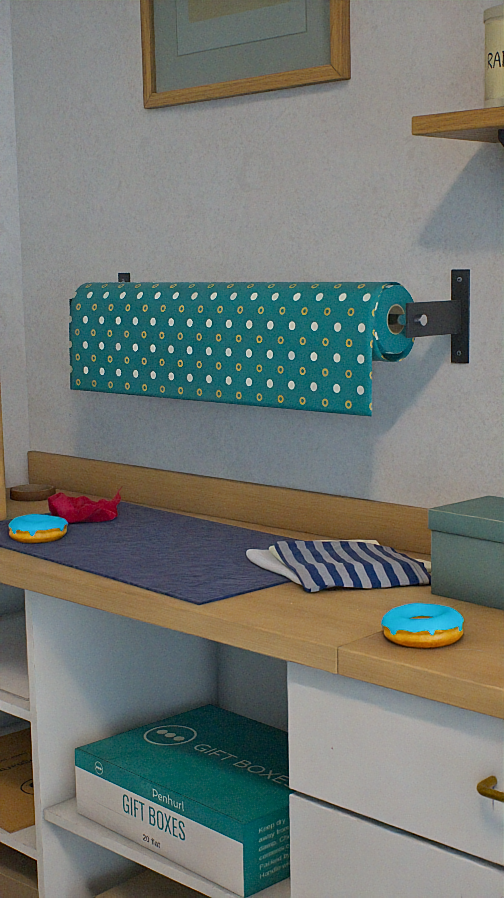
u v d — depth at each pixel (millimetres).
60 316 2593
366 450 2081
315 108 2069
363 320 1841
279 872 1823
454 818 1468
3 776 2415
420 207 1950
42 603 2047
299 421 2175
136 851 1929
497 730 1411
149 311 2159
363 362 1846
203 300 2074
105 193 2452
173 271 2346
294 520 2180
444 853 1484
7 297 2645
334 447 2128
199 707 2227
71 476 2595
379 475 2068
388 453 2050
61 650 2084
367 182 2014
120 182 2418
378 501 2065
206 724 2145
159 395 2158
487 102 1646
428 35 1903
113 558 1988
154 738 2086
